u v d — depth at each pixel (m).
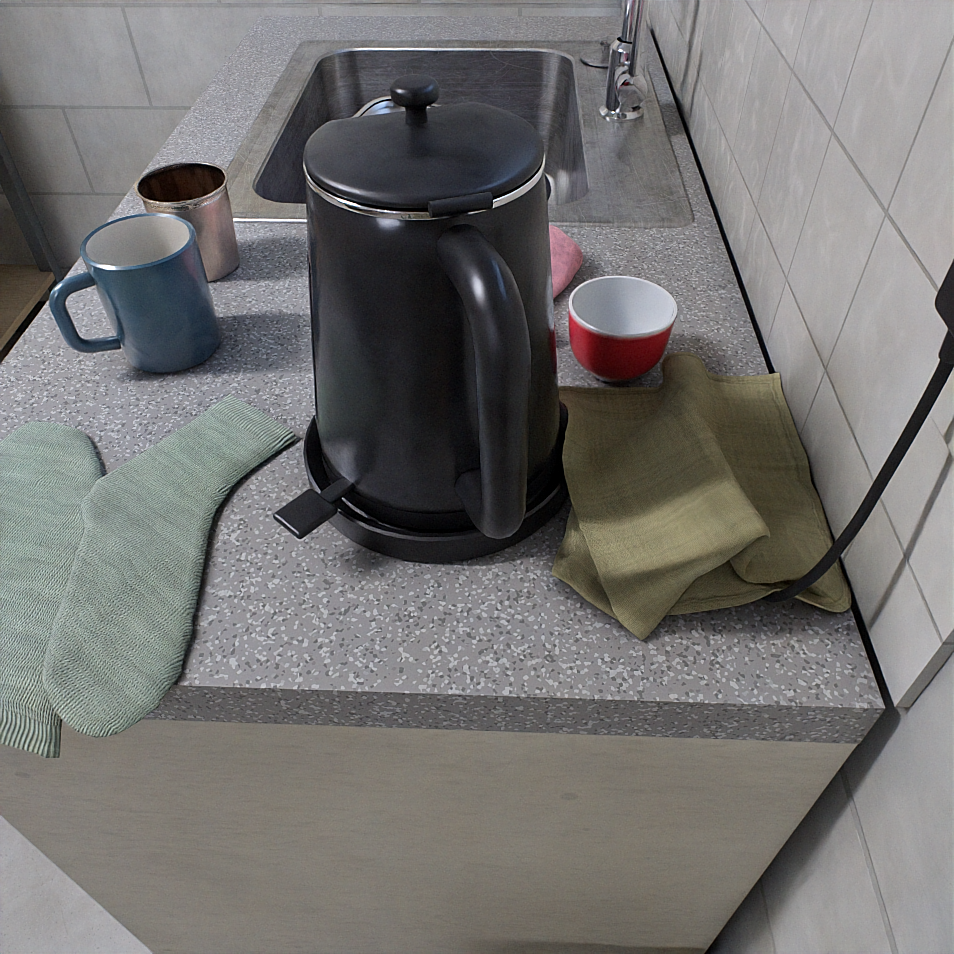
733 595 0.447
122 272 0.545
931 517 0.381
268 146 0.899
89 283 0.562
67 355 0.633
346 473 0.474
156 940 0.801
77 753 0.493
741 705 0.417
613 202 0.798
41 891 1.203
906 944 0.410
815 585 0.454
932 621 0.378
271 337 0.647
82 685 0.417
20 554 0.481
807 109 0.552
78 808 0.558
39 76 1.728
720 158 0.778
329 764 0.490
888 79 0.434
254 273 0.715
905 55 0.416
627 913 0.675
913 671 0.394
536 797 0.512
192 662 0.436
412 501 0.462
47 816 0.571
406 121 0.391
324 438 0.481
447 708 0.433
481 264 0.330
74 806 0.556
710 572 0.460
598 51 1.081
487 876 0.623
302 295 0.690
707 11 0.844
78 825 0.581
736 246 0.717
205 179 0.703
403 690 0.423
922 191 0.396
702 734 0.442
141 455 0.540
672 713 0.426
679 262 0.721
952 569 0.362
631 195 0.808
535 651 0.439
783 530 0.487
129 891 0.689
